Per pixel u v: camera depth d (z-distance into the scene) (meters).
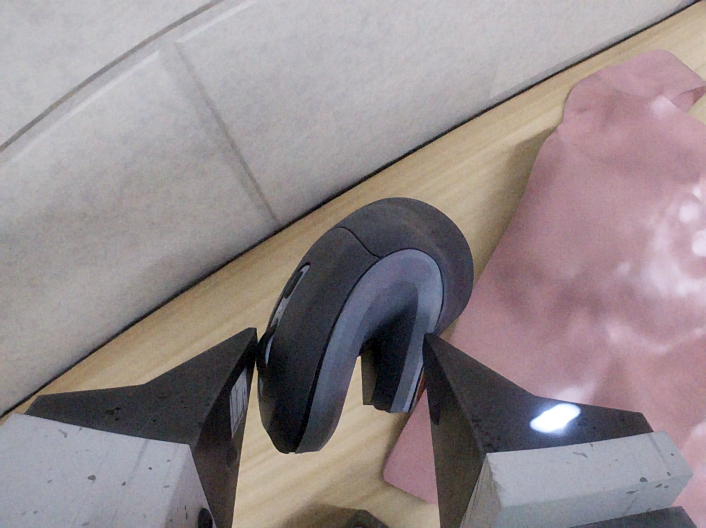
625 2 0.261
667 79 0.276
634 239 0.228
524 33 0.235
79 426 0.066
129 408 0.076
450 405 0.094
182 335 0.254
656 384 0.214
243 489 0.226
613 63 0.296
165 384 0.088
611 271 0.225
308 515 0.220
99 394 0.079
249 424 0.237
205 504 0.072
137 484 0.058
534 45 0.254
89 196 0.159
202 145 0.178
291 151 0.218
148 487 0.057
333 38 0.167
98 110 0.129
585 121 0.276
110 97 0.128
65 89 0.114
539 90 0.290
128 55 0.120
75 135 0.131
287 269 0.262
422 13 0.179
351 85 0.199
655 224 0.228
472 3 0.189
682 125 0.240
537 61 0.275
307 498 0.223
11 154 0.118
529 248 0.237
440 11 0.184
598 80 0.283
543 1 0.214
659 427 0.201
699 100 0.284
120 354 0.253
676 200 0.225
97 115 0.131
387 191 0.273
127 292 0.235
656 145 0.247
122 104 0.134
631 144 0.256
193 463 0.068
